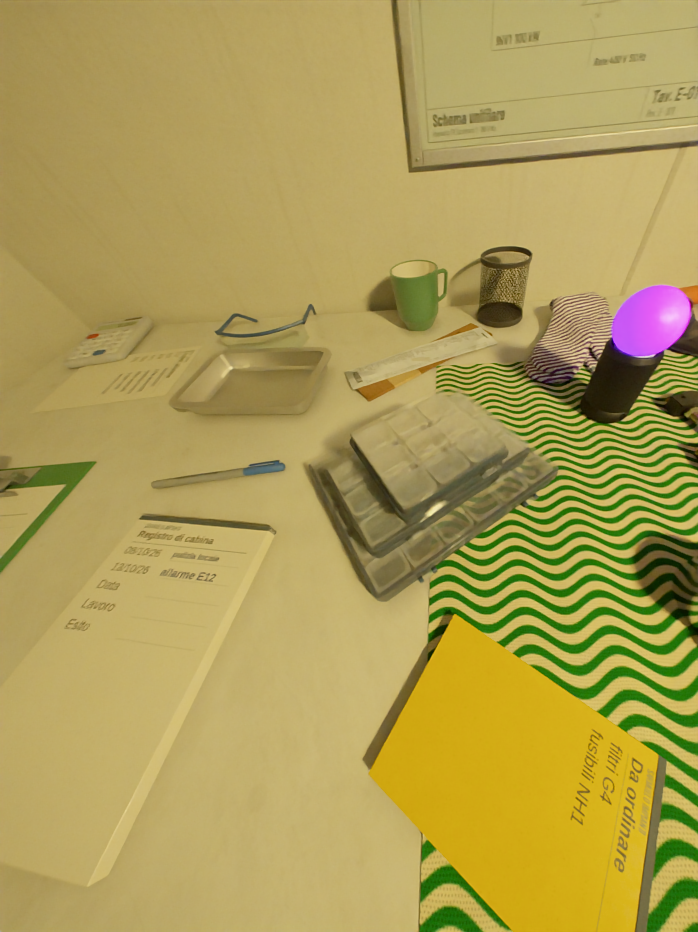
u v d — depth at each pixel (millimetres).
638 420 344
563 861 149
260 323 573
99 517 311
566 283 542
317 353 439
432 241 492
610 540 257
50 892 159
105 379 482
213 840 166
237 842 165
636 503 278
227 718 199
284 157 414
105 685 206
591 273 528
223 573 251
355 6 320
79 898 157
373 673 210
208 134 397
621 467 304
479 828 157
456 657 205
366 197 448
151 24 330
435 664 204
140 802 175
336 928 146
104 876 159
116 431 398
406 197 447
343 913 148
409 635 223
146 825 171
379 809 169
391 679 207
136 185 440
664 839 155
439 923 144
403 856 158
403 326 527
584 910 139
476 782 168
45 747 187
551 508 280
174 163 420
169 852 164
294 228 480
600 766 168
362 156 412
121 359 515
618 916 138
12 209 465
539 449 327
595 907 140
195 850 164
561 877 146
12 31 335
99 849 159
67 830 164
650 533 259
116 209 463
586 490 290
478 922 143
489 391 395
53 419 424
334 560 264
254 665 218
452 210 459
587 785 164
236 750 189
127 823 169
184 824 171
